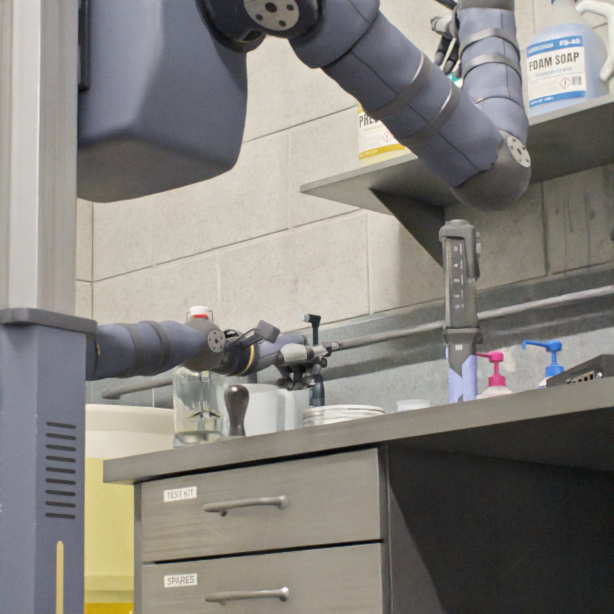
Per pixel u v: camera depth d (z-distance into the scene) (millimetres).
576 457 2514
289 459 2469
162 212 3731
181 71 1860
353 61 1893
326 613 2350
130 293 3769
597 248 2925
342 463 2367
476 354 2691
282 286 3442
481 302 3084
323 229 3384
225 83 1913
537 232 3018
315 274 3383
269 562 2438
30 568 1683
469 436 2280
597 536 2636
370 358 3252
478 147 1970
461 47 2177
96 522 2999
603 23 2981
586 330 2918
